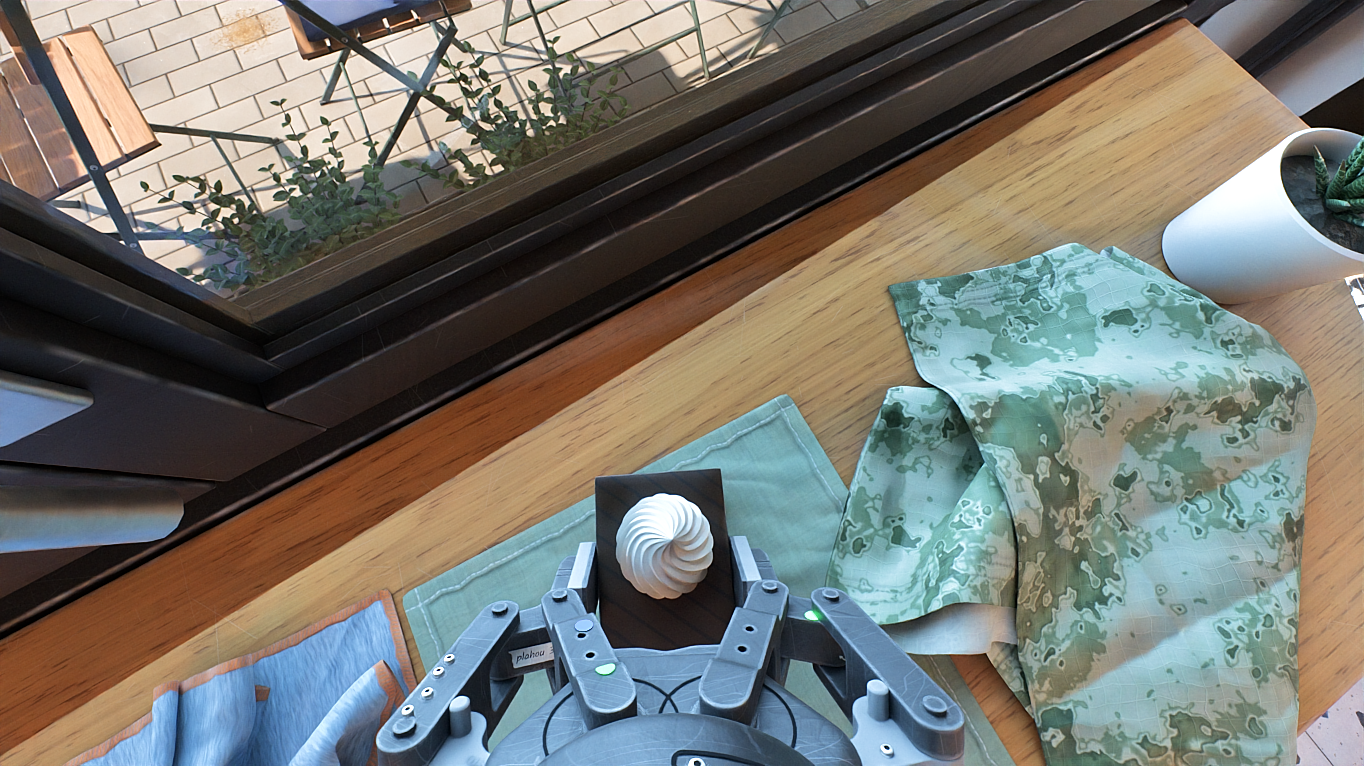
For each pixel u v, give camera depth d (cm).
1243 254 26.8
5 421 13.1
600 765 8.9
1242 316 29.9
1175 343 26.0
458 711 13.4
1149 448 25.3
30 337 12.3
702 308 29.2
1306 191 25.8
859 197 31.7
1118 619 23.8
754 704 12.9
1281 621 23.0
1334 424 28.1
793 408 27.5
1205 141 33.6
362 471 26.1
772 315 29.2
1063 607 23.8
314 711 22.8
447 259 20.7
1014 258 30.7
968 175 32.4
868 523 25.6
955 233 31.1
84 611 23.9
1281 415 24.8
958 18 25.2
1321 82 100.5
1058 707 23.1
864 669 14.5
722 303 29.3
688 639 20.4
